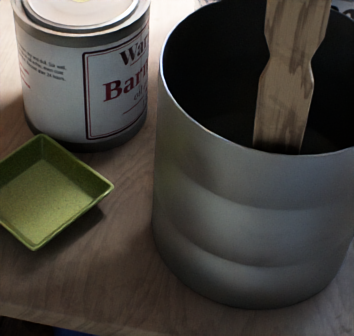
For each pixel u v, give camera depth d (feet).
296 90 1.290
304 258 1.687
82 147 2.125
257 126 1.400
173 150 1.592
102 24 1.875
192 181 1.595
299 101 1.317
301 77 1.256
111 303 1.822
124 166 2.113
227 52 1.862
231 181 1.511
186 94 1.881
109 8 1.930
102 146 2.138
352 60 1.778
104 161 2.121
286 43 1.183
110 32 1.853
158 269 1.895
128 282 1.864
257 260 1.672
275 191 1.499
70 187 2.030
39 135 2.081
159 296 1.843
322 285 1.845
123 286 1.856
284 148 1.459
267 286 1.747
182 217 1.695
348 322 1.819
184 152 1.552
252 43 1.861
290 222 1.573
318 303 1.852
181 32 1.701
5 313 1.834
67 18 1.895
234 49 1.864
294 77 1.258
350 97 1.840
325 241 1.670
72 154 2.041
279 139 1.432
